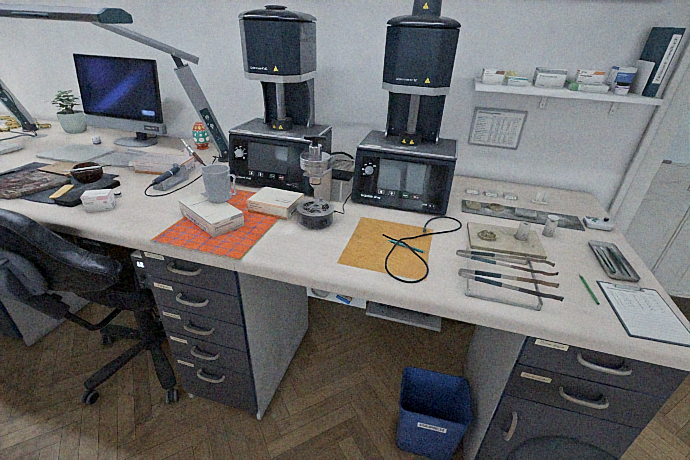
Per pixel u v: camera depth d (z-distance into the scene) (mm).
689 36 1298
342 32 1613
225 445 1529
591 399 1016
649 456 1555
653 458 1548
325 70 1715
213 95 1944
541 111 1546
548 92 1318
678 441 1617
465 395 1477
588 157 1582
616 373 901
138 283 1443
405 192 1380
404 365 1920
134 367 1847
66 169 1595
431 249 1183
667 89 1371
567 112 1521
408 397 1627
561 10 1363
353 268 1076
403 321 1880
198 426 1595
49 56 2118
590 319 924
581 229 1328
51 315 1307
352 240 1210
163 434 1559
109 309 2197
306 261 1098
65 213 1299
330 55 1675
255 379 1485
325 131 1556
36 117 2384
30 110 2369
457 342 2073
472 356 1710
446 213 1412
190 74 1573
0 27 2114
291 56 1321
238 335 1327
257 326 1412
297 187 1481
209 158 1850
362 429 1611
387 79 1274
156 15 1815
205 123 1694
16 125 2215
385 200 1409
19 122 2099
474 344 1714
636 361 910
